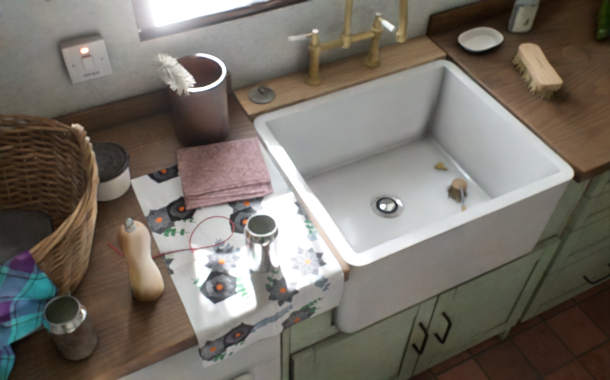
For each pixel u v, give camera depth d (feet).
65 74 4.303
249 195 4.215
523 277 5.711
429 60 5.449
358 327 4.549
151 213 4.118
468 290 5.239
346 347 4.849
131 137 4.641
